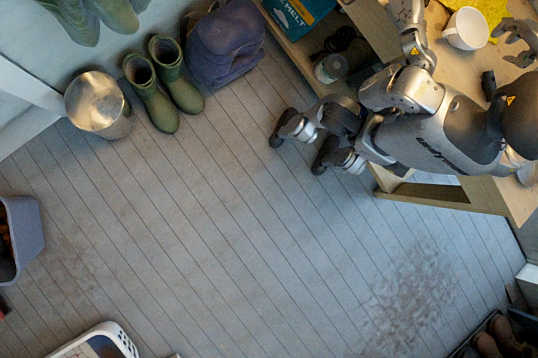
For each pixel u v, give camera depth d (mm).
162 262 1711
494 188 886
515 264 1723
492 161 649
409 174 1603
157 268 1708
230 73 1561
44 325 1667
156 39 1448
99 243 1716
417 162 837
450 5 899
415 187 1470
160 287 1698
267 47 1825
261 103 1796
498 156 651
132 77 1635
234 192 1750
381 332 1682
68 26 848
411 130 726
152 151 1765
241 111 1790
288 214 1743
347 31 1656
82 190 1740
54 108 1549
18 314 1670
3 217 1626
